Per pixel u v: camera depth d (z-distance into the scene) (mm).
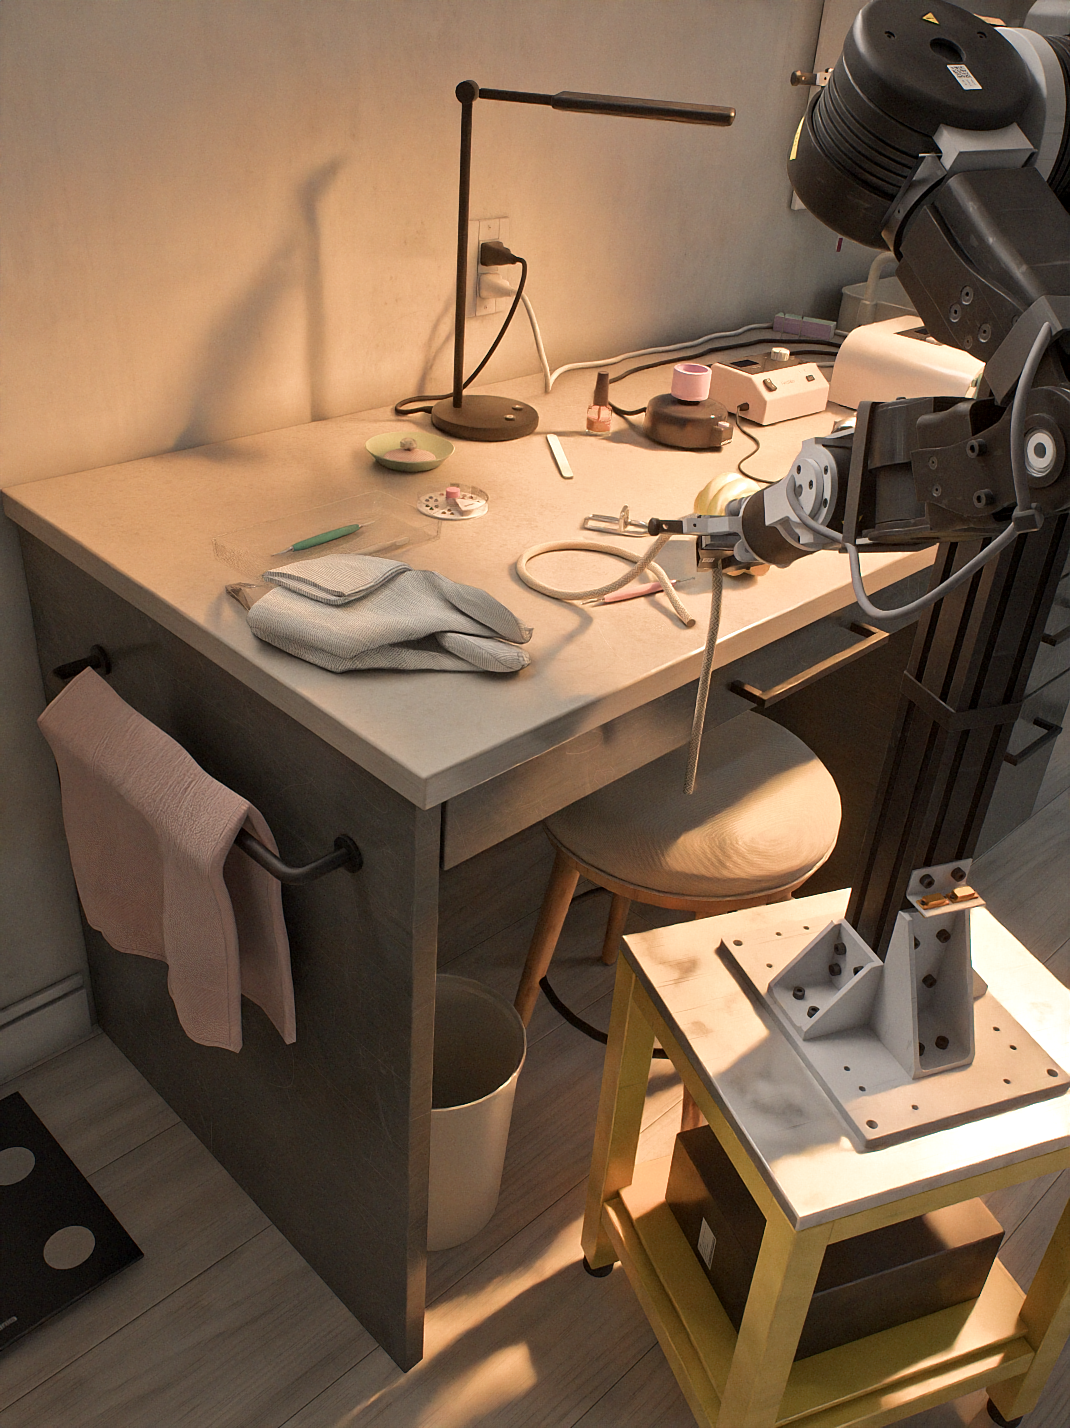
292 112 1303
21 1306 1279
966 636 876
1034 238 608
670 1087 1613
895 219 652
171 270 1280
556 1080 1611
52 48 1116
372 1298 1263
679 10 1627
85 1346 1271
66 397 1257
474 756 890
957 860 996
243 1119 1363
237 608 1058
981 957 1158
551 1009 1719
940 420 652
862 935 1049
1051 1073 1033
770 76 1805
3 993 1513
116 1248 1341
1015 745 1828
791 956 1127
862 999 1039
